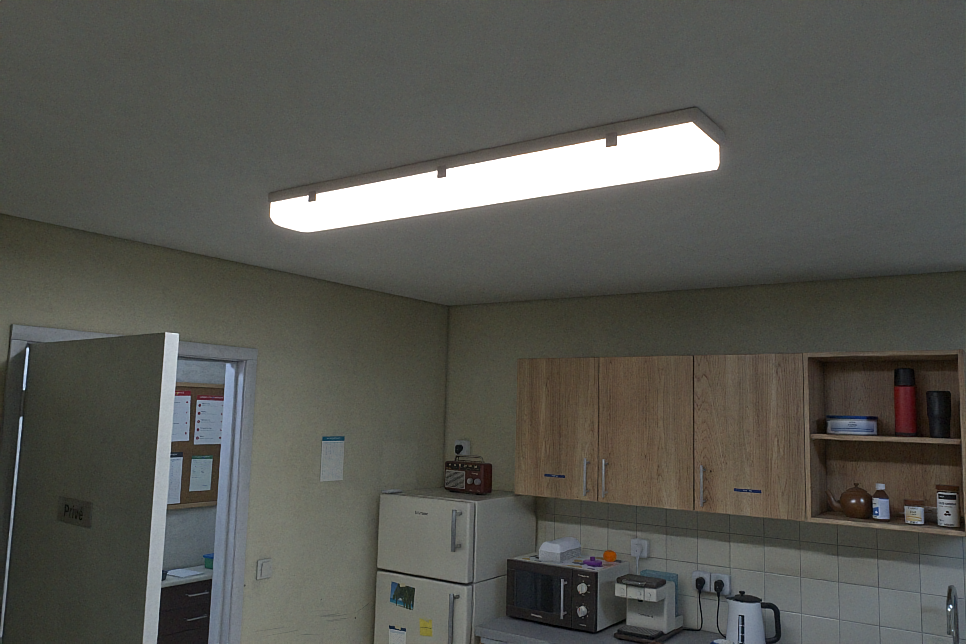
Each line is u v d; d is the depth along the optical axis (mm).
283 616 3536
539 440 3822
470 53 1371
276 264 3447
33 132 1836
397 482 4198
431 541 3738
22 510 2583
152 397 2127
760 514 3203
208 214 2578
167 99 1615
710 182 2082
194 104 1638
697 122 1581
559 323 4201
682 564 3679
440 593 3676
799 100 1534
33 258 2719
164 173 2133
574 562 3688
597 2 1191
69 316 2811
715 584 3519
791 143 1773
